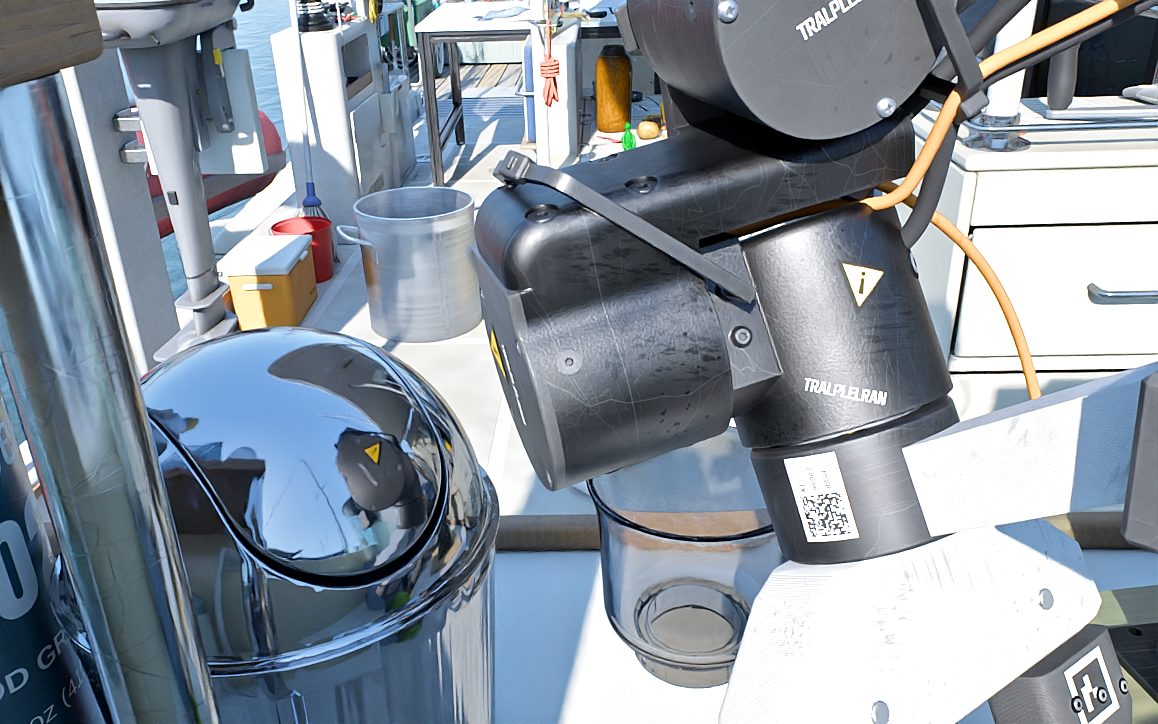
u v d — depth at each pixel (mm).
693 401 230
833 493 239
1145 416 165
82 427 160
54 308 151
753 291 226
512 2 5213
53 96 144
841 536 239
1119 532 514
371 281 3009
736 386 237
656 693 434
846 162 228
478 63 8352
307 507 255
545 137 2811
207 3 1708
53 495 165
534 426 236
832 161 227
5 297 150
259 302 3100
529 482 2277
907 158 233
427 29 4294
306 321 3220
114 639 177
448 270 2962
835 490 238
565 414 220
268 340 288
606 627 474
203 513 251
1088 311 1279
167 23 1599
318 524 256
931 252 1349
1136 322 1284
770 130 237
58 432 159
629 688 437
